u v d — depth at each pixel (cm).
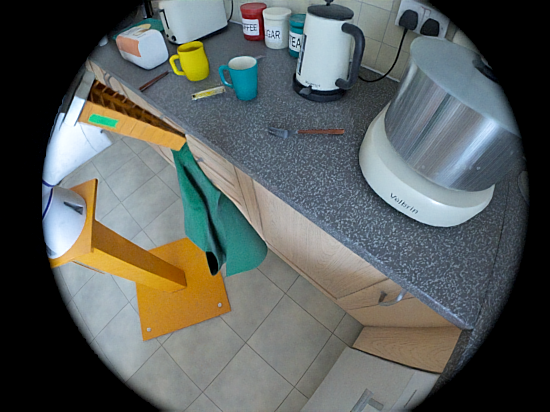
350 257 56.5
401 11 50.5
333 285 86.2
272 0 75.5
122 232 135.2
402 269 37.5
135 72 71.9
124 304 112.5
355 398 55.1
